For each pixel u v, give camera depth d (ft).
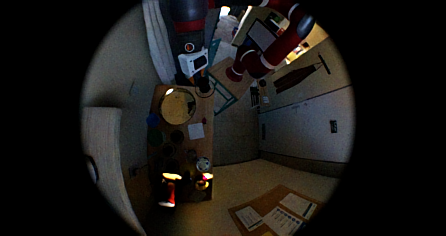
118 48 0.385
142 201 0.802
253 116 6.244
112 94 0.542
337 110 1.119
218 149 5.006
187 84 4.197
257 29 1.029
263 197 1.593
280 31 3.949
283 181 2.147
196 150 1.904
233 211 1.269
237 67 2.060
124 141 0.818
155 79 1.763
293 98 3.353
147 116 1.626
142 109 1.385
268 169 3.528
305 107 2.678
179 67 2.821
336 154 0.957
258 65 1.236
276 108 4.582
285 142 3.732
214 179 3.072
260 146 5.765
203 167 1.619
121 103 0.747
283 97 4.028
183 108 1.966
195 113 2.045
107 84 0.423
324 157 1.451
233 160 5.175
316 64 1.705
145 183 1.157
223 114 5.484
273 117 4.827
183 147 1.823
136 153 1.110
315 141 2.042
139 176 1.029
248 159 5.528
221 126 5.309
